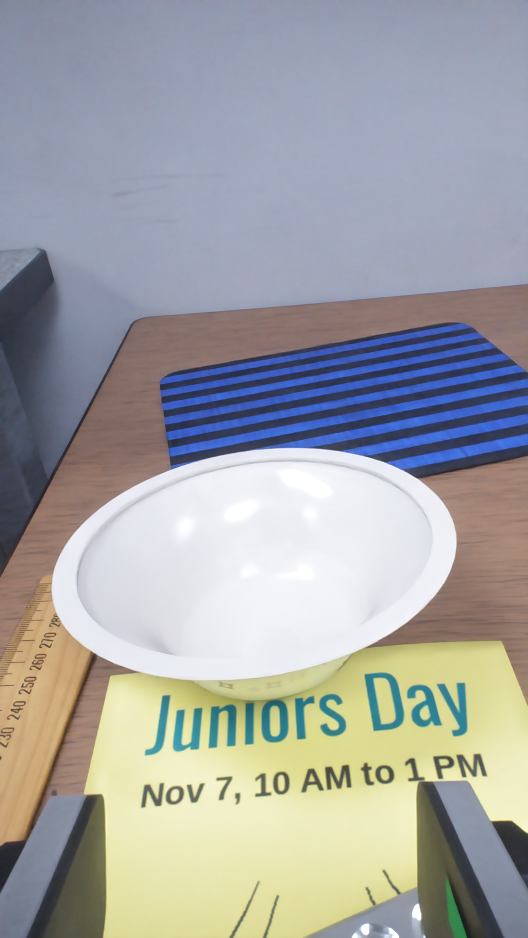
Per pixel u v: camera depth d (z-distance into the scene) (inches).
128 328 21.99
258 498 10.87
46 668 9.91
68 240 20.55
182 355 18.85
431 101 18.41
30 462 21.76
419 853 3.99
